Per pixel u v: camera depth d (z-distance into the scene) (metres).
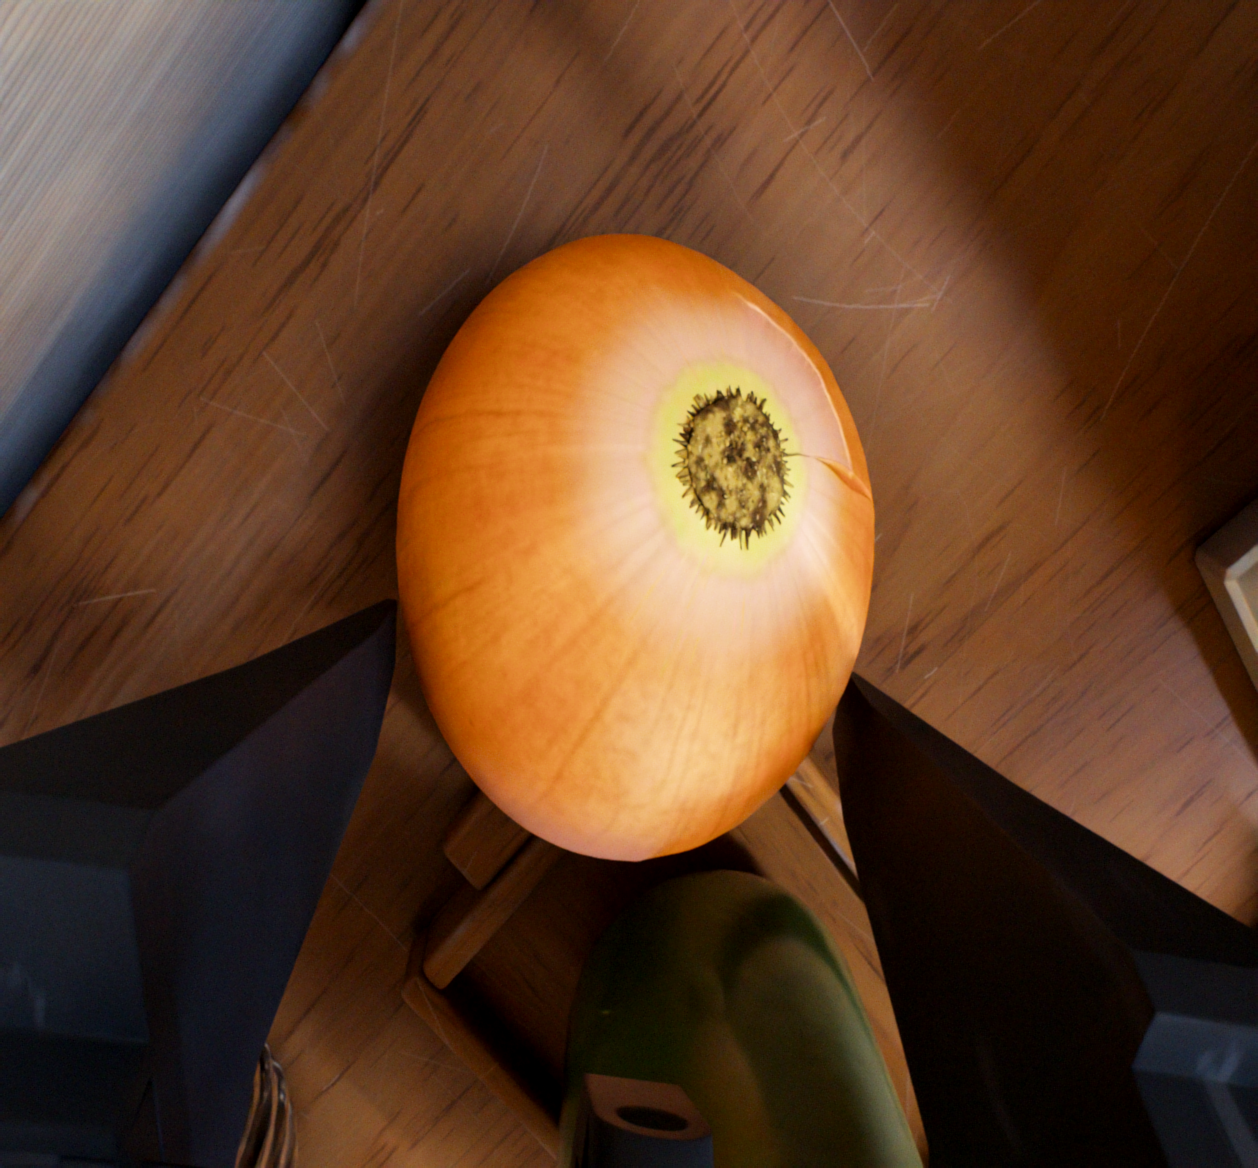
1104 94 0.191
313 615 0.214
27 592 0.210
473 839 0.215
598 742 0.138
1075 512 0.214
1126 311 0.203
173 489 0.205
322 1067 0.247
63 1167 0.092
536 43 0.185
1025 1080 0.115
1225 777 0.233
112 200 0.176
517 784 0.149
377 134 0.188
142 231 0.204
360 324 0.198
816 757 0.219
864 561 0.151
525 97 0.187
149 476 0.205
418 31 0.183
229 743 0.108
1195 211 0.198
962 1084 0.128
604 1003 0.195
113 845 0.089
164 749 0.104
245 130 0.220
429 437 0.148
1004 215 0.196
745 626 0.134
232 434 0.203
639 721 0.136
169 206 0.209
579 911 0.230
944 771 0.135
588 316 0.139
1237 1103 0.097
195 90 0.175
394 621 0.166
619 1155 0.078
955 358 0.204
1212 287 0.202
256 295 0.195
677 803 0.145
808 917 0.208
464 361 0.147
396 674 0.219
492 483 0.136
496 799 0.158
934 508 0.213
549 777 0.144
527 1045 0.240
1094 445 0.210
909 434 0.208
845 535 0.145
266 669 0.129
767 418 0.133
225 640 0.215
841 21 0.186
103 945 0.092
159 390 0.200
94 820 0.091
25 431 0.230
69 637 0.214
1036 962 0.114
